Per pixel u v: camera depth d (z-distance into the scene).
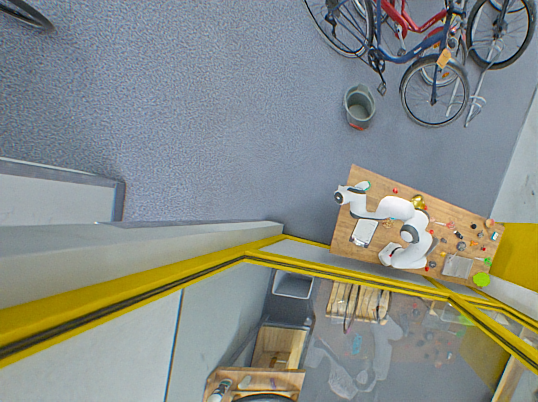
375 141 2.029
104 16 1.345
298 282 2.004
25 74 1.303
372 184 1.358
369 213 1.029
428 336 2.815
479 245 1.746
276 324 1.974
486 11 2.065
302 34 1.671
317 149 1.892
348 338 2.445
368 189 1.353
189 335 0.926
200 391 1.173
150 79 1.472
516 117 2.448
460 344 3.038
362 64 1.846
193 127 1.600
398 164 2.150
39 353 0.425
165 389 0.859
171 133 1.570
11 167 1.026
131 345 0.639
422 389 3.013
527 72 2.356
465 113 2.244
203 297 0.956
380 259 1.489
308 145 1.863
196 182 1.683
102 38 1.363
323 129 1.870
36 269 0.389
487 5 2.055
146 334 0.686
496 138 2.431
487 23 2.095
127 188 1.566
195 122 1.597
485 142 2.399
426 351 2.867
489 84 2.251
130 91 1.456
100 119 1.443
